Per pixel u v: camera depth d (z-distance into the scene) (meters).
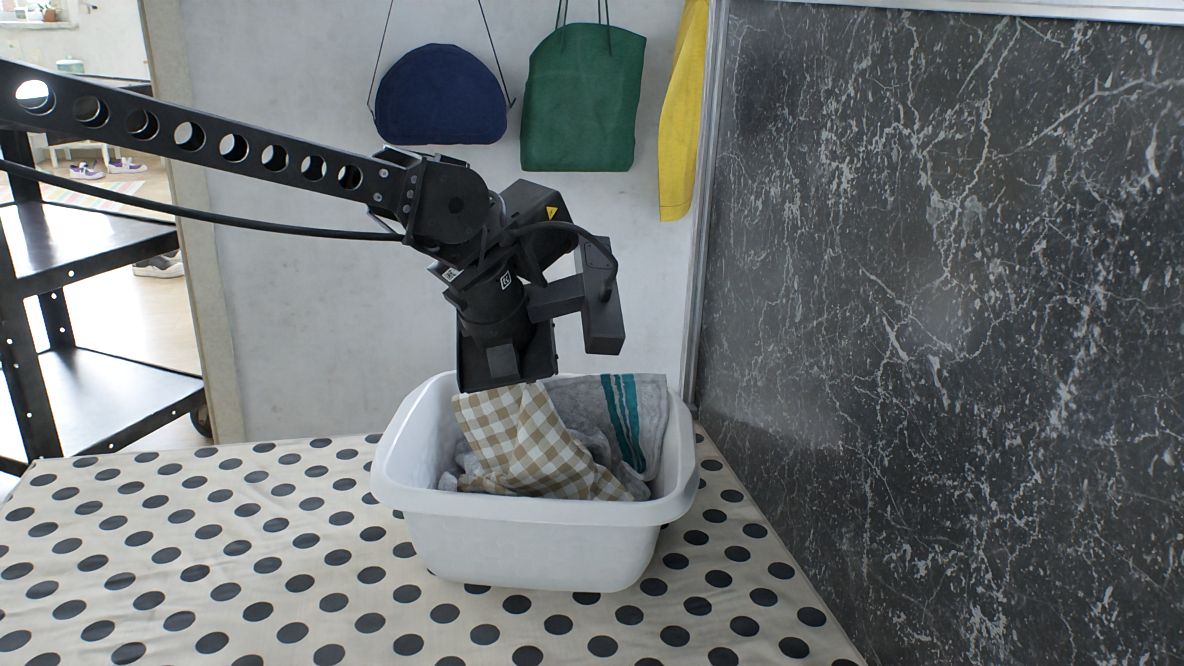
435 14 1.515
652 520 0.752
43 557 0.878
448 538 0.805
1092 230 0.489
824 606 0.843
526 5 1.546
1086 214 0.492
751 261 0.977
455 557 0.818
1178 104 0.430
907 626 0.703
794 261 0.868
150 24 1.407
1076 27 0.491
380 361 1.759
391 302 1.713
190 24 1.431
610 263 0.739
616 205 1.743
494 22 1.544
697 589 0.861
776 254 0.910
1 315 1.825
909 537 0.693
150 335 3.243
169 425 2.605
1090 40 0.482
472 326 0.710
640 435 0.962
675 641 0.792
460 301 0.685
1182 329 0.435
